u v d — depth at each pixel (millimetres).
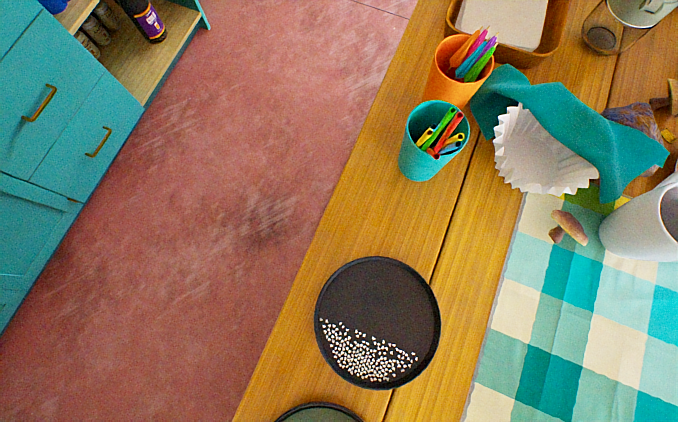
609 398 394
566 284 428
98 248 1363
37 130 1044
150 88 1438
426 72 513
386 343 407
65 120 1117
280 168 1458
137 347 1264
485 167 472
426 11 544
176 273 1337
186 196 1422
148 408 1210
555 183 448
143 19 1366
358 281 427
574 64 518
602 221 442
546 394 395
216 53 1614
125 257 1353
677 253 347
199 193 1426
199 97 1550
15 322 1286
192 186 1434
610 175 399
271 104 1541
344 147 1485
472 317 418
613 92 505
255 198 1421
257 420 388
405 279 428
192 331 1279
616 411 390
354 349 405
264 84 1569
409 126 412
